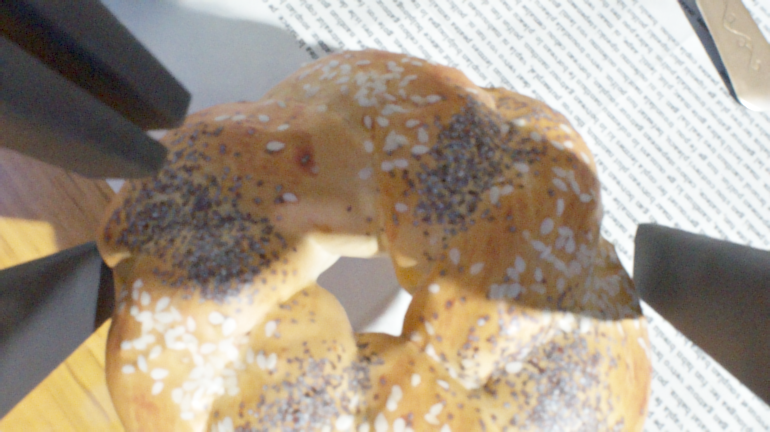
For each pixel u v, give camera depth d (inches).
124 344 3.57
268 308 3.67
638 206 6.88
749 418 6.40
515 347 3.57
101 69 2.23
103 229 4.03
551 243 3.64
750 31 7.47
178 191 3.82
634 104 7.22
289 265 3.79
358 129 3.97
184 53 6.69
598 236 3.90
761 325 3.00
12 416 5.58
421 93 3.97
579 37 7.37
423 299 3.77
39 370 3.42
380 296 6.26
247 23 6.88
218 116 4.03
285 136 3.87
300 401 3.36
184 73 6.63
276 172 3.77
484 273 3.59
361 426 3.39
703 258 3.53
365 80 4.04
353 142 3.93
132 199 3.95
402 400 3.43
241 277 3.60
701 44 7.56
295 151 3.85
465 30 7.20
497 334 3.54
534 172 3.79
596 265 4.00
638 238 4.38
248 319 3.60
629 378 3.79
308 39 6.92
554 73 7.20
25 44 2.19
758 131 7.33
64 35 2.09
